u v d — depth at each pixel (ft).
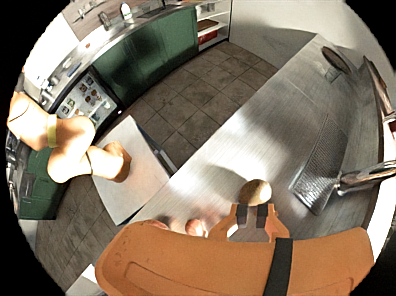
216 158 1.418
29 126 0.396
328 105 1.617
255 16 3.868
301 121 1.527
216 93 5.118
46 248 2.699
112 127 4.842
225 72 5.444
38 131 0.504
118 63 3.124
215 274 0.188
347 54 2.222
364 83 1.673
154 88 5.282
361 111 1.631
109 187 1.942
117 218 1.801
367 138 1.226
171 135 4.676
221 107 4.939
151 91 5.242
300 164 1.379
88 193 4.097
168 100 5.076
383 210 0.467
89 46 2.493
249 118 1.535
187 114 4.882
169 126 4.768
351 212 0.931
